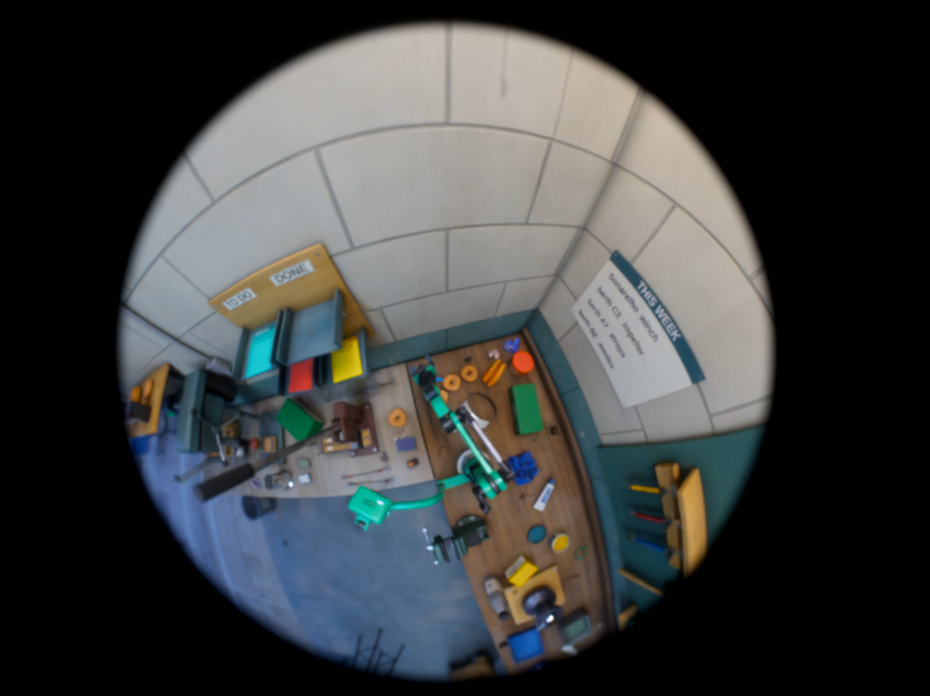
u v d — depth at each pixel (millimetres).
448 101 150
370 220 319
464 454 738
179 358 325
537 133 206
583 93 111
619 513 425
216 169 94
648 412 369
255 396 799
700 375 209
